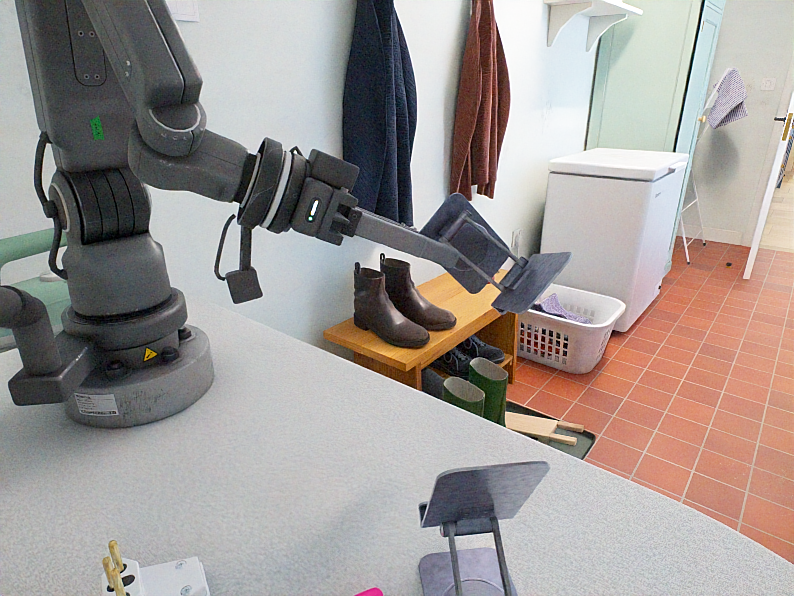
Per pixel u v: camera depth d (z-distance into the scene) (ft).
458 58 6.294
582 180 8.064
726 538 1.215
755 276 11.235
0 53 2.882
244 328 2.288
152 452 1.510
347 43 4.851
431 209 6.605
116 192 1.502
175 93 1.039
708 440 6.034
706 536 1.221
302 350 2.094
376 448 1.523
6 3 2.852
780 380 7.259
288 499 1.335
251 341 2.170
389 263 5.715
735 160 12.995
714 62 12.668
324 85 4.753
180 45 1.045
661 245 9.011
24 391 1.338
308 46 4.510
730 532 1.231
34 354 1.330
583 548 1.190
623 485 1.378
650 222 7.914
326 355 2.054
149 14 1.033
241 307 4.606
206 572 1.135
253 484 1.386
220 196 1.236
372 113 4.942
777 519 4.929
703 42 9.118
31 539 1.220
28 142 3.081
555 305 8.029
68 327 1.569
